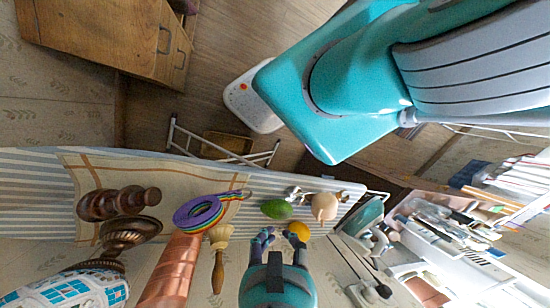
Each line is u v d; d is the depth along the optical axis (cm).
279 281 11.2
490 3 6.4
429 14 8.9
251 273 13.7
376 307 40.6
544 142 126.9
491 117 19.6
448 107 11.0
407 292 51.3
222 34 79.6
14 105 43.1
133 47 45.1
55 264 32.9
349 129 28.1
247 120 84.0
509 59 7.2
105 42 43.2
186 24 70.8
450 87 9.7
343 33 19.6
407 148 168.3
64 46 41.7
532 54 6.8
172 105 90.8
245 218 40.3
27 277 29.8
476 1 6.8
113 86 74.2
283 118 26.7
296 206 43.1
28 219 26.1
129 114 87.8
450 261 57.4
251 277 12.9
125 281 21.4
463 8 7.2
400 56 10.3
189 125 99.1
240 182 33.4
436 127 161.9
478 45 7.3
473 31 6.9
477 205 83.3
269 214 33.2
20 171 22.2
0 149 20.5
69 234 29.7
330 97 18.6
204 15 74.3
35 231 27.6
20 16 37.4
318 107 24.1
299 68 20.4
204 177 30.4
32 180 23.2
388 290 43.6
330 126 26.6
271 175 34.7
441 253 60.1
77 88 58.2
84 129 66.7
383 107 16.8
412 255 73.1
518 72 7.5
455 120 23.3
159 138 98.7
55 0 37.5
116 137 87.0
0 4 35.3
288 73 20.4
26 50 41.8
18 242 34.9
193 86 88.4
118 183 26.7
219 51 83.0
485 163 143.8
